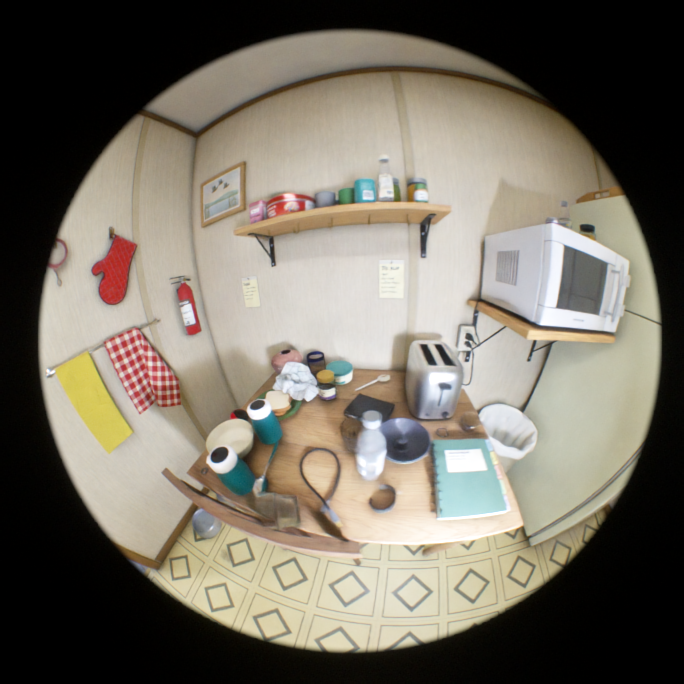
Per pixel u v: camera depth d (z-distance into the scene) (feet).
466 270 2.108
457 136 1.338
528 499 1.655
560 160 0.915
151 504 1.288
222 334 3.243
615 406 0.705
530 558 0.875
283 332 2.959
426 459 1.369
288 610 0.838
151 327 1.952
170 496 1.712
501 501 0.790
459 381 1.573
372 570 1.545
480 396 2.796
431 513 0.912
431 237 2.042
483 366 2.576
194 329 2.633
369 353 2.837
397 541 0.764
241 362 3.422
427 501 1.008
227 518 0.566
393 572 1.474
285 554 1.754
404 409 2.012
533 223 1.574
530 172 1.247
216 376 3.464
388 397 2.238
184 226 2.256
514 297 1.372
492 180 1.507
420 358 1.858
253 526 0.562
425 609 0.788
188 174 1.896
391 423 1.675
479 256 1.993
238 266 2.630
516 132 1.001
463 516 0.792
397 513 0.960
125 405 1.419
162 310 2.152
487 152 1.333
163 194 1.604
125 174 0.810
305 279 2.553
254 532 0.533
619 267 0.548
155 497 1.422
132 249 1.359
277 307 2.801
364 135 1.582
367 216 1.765
